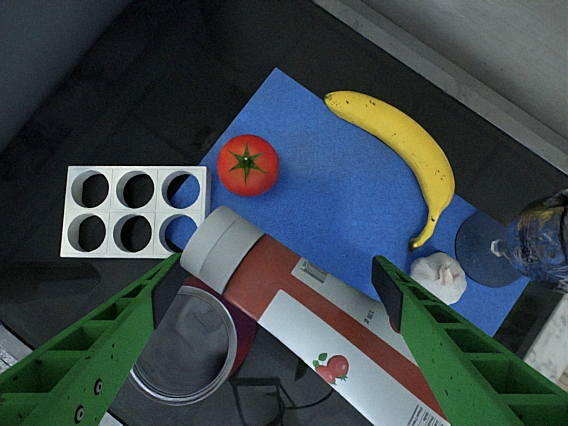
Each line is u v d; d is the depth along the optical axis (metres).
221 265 0.154
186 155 0.416
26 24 0.370
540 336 0.394
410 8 0.442
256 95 0.403
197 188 0.390
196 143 0.454
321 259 0.381
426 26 0.450
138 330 0.121
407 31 0.477
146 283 0.138
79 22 0.419
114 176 0.372
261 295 0.152
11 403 0.076
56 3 0.382
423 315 0.117
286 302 0.150
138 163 0.451
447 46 0.456
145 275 0.145
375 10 0.481
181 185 0.411
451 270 0.340
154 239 0.363
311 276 0.157
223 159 0.350
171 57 0.431
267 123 0.399
